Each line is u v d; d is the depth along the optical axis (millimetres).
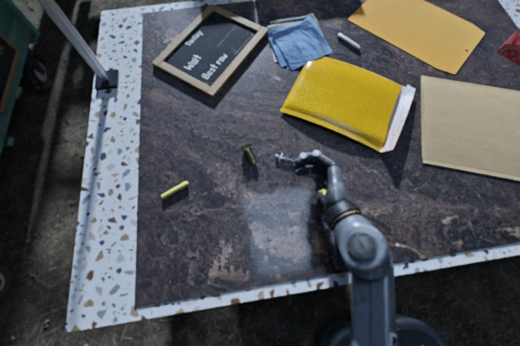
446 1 886
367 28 840
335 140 689
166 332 1149
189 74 767
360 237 425
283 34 809
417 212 614
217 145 687
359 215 466
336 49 809
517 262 1242
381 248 409
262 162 667
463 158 659
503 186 636
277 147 683
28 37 1469
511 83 753
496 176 646
